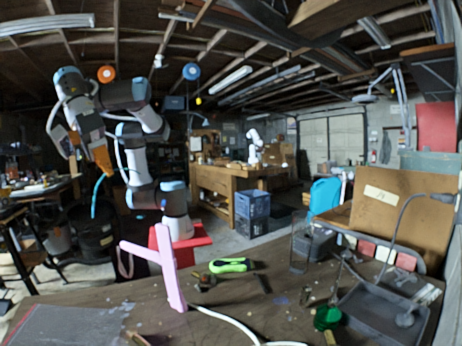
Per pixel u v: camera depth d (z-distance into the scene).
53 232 1.585
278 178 4.990
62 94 0.291
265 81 3.242
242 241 2.286
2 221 0.755
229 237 2.416
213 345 0.262
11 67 1.599
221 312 0.342
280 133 7.362
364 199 0.685
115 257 1.426
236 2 0.272
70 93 0.292
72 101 0.293
